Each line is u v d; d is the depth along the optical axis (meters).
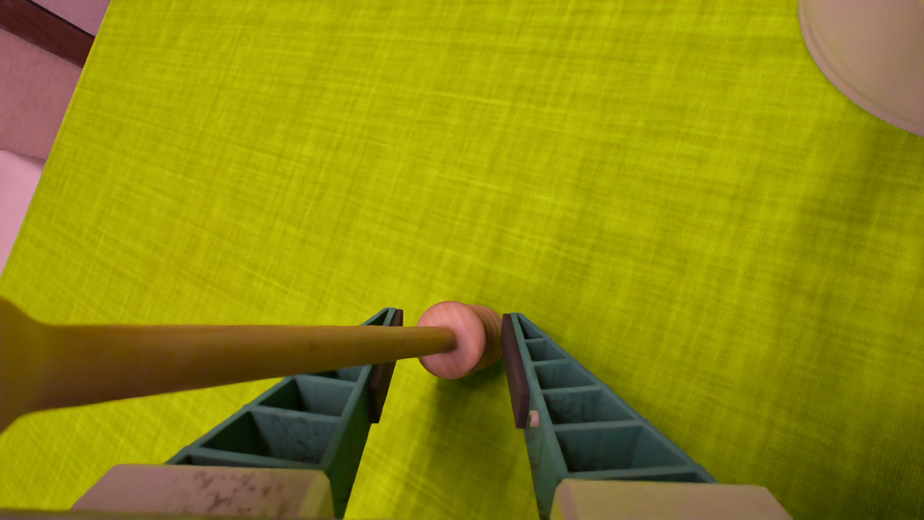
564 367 0.076
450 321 0.092
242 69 0.184
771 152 0.095
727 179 0.097
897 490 0.077
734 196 0.096
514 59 0.127
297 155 0.160
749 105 0.098
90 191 0.221
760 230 0.093
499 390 0.111
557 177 0.115
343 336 0.052
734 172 0.097
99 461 0.176
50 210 0.236
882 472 0.078
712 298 0.094
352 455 0.060
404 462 0.118
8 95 0.606
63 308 0.211
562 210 0.112
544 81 0.122
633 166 0.107
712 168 0.099
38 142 0.651
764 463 0.085
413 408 0.120
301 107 0.164
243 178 0.171
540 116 0.120
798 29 0.097
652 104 0.108
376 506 0.119
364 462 0.124
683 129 0.103
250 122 0.175
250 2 0.191
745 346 0.090
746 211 0.095
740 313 0.092
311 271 0.146
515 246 0.116
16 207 0.470
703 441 0.090
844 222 0.087
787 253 0.090
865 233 0.085
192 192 0.183
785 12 0.099
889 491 0.077
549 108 0.120
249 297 0.156
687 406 0.093
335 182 0.149
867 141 0.088
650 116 0.107
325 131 0.156
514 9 0.131
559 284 0.109
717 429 0.090
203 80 0.196
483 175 0.125
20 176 0.480
